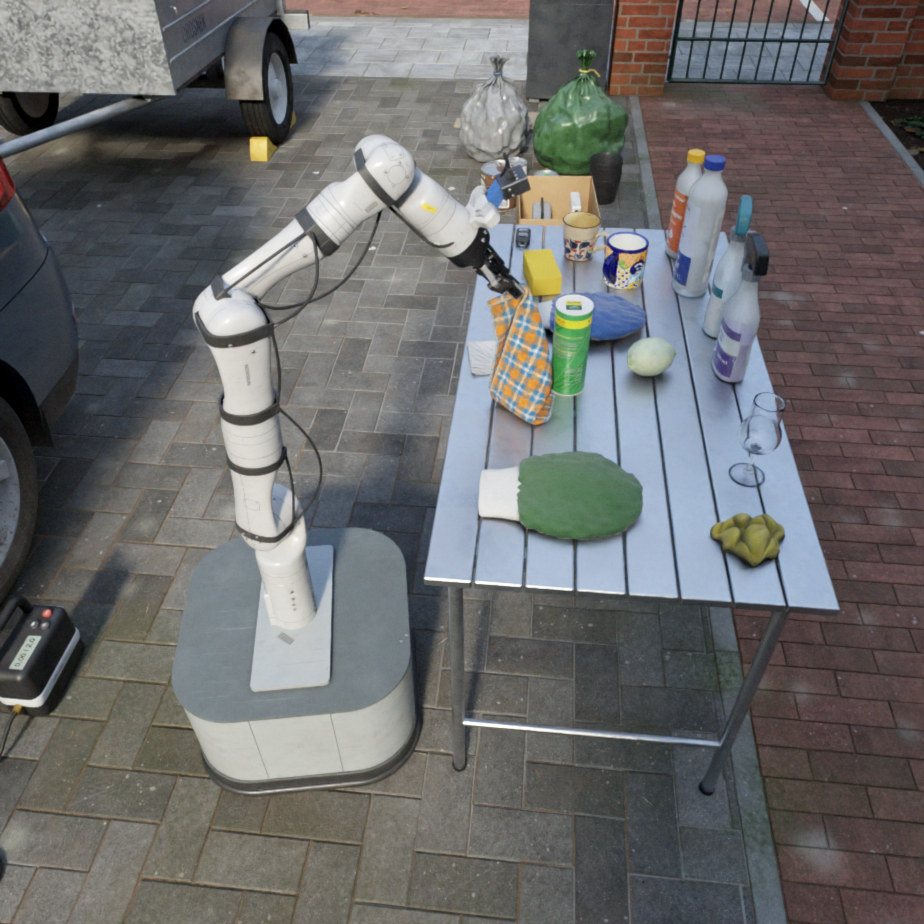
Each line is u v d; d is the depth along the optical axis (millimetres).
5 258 1941
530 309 1359
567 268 1856
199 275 3301
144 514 2287
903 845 1584
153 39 3279
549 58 4598
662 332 1654
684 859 1570
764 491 1305
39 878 1558
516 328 1378
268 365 1186
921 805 1642
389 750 1650
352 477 2392
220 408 1223
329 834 1614
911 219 3594
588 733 1568
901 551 2149
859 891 1523
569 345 1423
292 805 1659
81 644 1915
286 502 1431
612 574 1181
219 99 4905
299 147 4324
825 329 2945
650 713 1803
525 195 3517
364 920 1496
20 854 1593
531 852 1583
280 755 1579
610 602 2036
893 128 4417
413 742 1732
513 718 1800
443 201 1173
